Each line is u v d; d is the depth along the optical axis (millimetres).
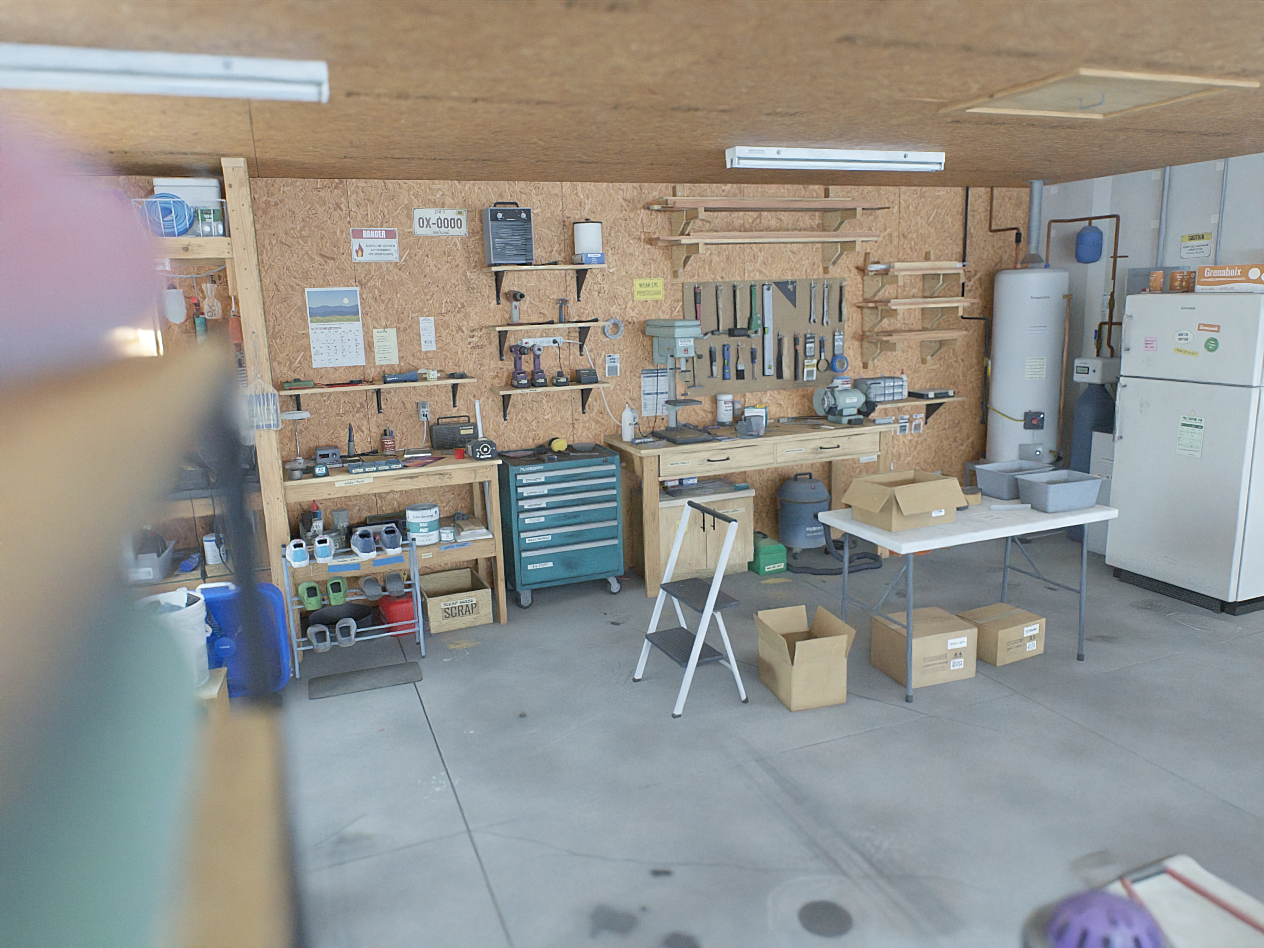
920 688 3937
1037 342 6001
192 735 624
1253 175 5021
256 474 4286
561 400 5415
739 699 3890
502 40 2281
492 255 4874
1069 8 2172
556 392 5394
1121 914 1813
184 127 3250
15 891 119
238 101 2863
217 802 702
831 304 5976
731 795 3157
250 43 2232
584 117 3315
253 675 860
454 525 5062
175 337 4578
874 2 2074
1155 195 5585
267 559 4391
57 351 438
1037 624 4209
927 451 6535
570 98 2984
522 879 2741
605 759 3429
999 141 4238
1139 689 3857
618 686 4059
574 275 5306
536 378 5120
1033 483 4017
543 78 2695
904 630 3983
